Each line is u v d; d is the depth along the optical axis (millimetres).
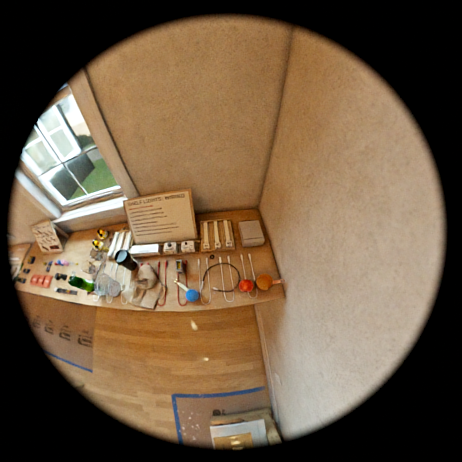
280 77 344
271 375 822
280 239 715
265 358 983
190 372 959
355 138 201
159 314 1298
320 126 293
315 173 377
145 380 842
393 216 156
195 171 719
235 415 672
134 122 427
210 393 834
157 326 1218
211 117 487
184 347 1114
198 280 726
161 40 193
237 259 801
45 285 560
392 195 153
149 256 787
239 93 407
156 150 570
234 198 936
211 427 458
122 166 571
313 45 163
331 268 349
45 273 624
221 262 789
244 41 230
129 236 832
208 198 905
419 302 96
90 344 940
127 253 643
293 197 540
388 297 159
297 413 360
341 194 289
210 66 305
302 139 394
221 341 1171
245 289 641
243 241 805
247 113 485
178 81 335
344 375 211
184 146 586
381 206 181
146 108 394
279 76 341
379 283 186
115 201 791
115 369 845
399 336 114
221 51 259
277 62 292
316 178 378
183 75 319
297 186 497
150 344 1091
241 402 775
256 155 678
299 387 415
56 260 708
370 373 141
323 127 284
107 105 324
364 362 169
